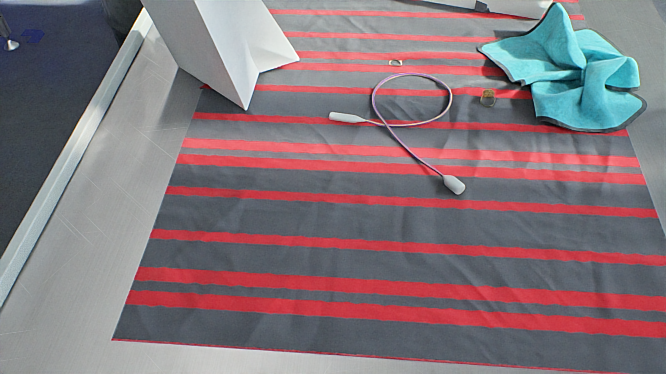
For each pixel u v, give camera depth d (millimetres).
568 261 567
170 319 535
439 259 572
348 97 747
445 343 512
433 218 608
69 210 630
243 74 705
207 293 553
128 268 576
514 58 781
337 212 617
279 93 756
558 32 761
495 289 548
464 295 544
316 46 826
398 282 556
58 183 637
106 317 539
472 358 502
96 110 715
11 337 528
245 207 625
